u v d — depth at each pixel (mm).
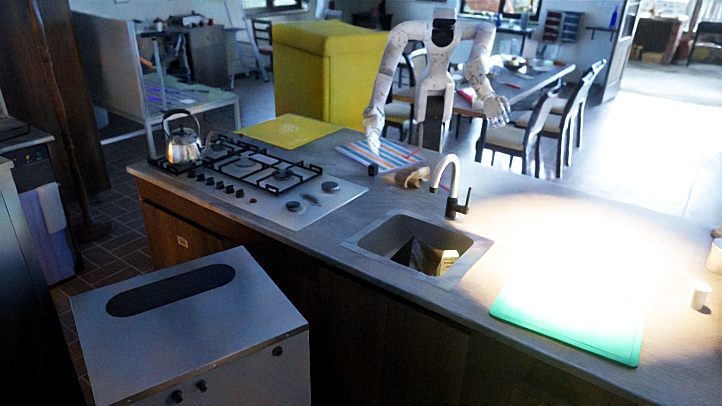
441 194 2179
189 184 2193
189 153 2267
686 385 1247
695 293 1497
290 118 3057
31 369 1714
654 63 9561
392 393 1816
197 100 4040
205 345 1371
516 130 4341
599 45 7319
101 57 3660
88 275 3121
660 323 1454
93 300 1529
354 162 2476
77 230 3497
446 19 2591
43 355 1738
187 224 2259
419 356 1660
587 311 1479
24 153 2692
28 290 1632
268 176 2191
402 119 4591
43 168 2791
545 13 7598
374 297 1687
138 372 1279
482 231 1902
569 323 1429
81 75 3549
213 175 2283
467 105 3994
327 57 3536
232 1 7213
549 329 1405
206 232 2192
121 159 4775
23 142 2663
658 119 6350
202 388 1301
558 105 5074
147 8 6225
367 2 9367
